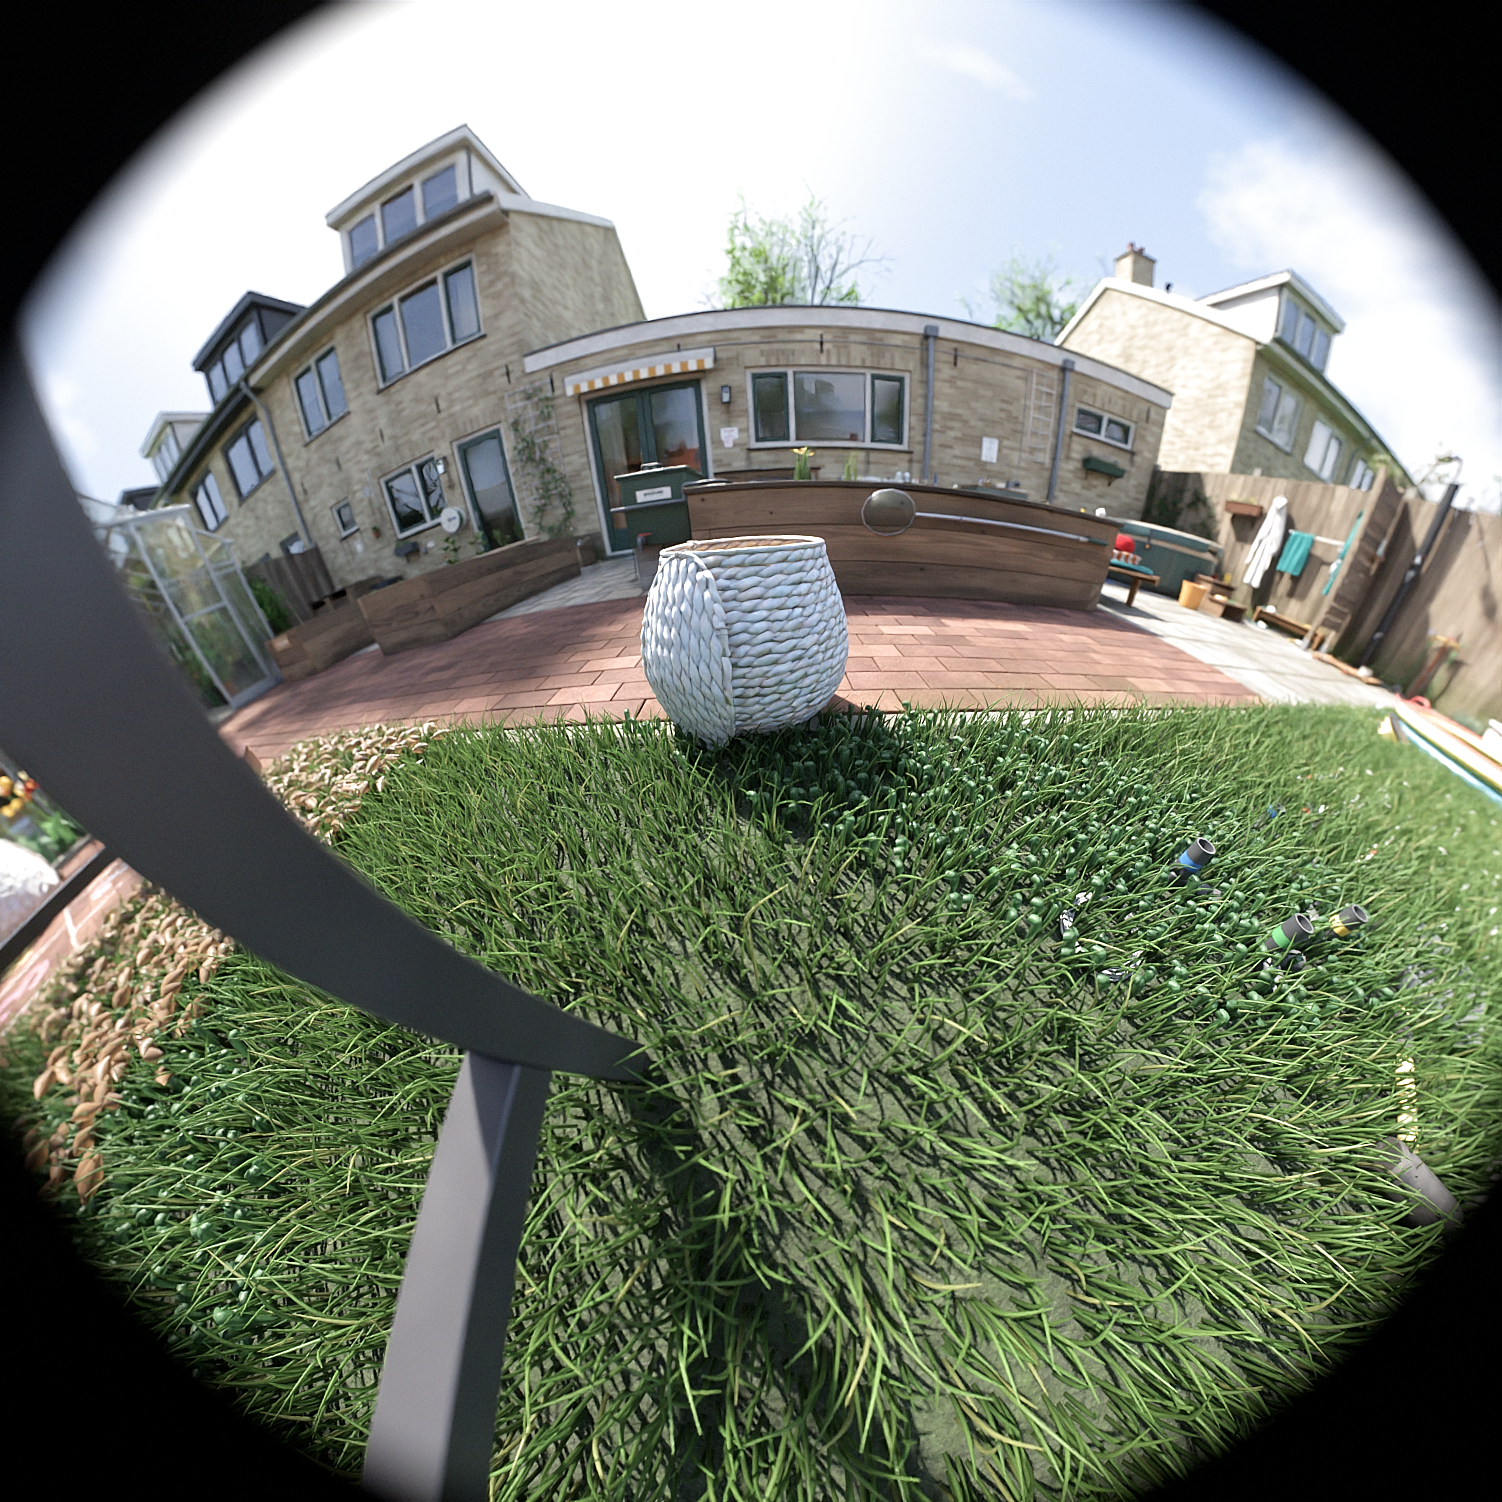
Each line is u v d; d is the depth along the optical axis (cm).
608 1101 22.5
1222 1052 13.8
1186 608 218.7
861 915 38.4
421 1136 15.9
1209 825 33.4
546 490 378.7
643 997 28.7
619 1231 13.4
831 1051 26.5
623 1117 21.5
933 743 64.7
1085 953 24.5
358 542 381.3
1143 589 274.6
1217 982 18.7
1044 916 33.5
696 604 47.2
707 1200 16.1
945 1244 11.5
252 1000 15.9
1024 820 43.4
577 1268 9.7
